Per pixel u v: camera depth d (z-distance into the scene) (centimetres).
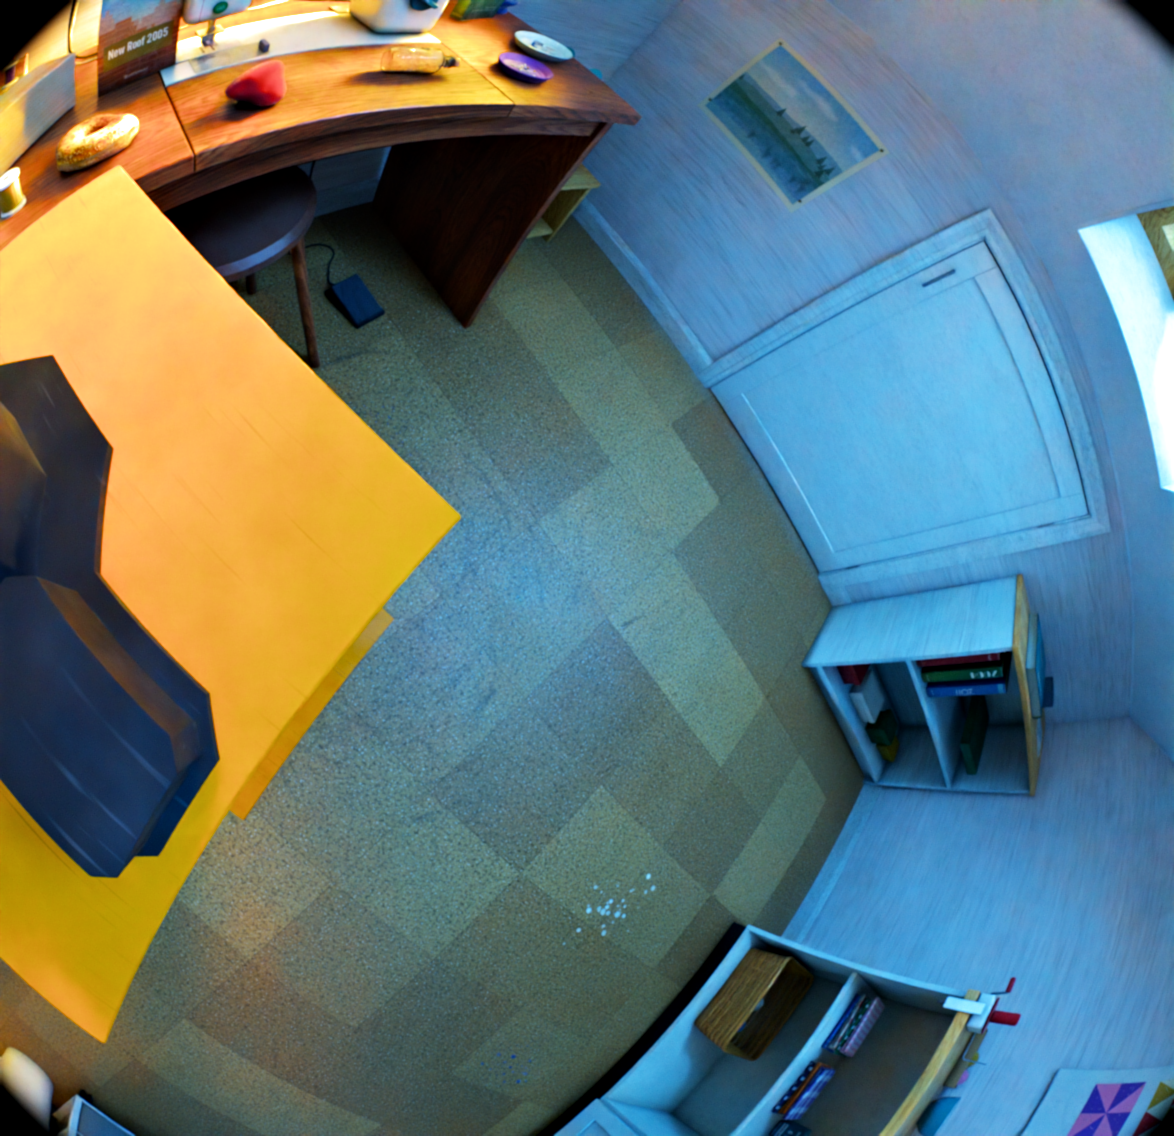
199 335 18.5
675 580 138.5
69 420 13.2
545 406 124.2
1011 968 73.5
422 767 92.5
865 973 84.9
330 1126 50.3
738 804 138.9
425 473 103.7
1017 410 95.7
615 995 103.8
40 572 12.1
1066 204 45.5
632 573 130.5
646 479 139.0
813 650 167.9
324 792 80.4
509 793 101.7
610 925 108.0
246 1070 47.1
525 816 102.5
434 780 93.3
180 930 53.9
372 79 29.6
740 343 143.4
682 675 134.3
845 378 128.4
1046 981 60.1
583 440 129.1
